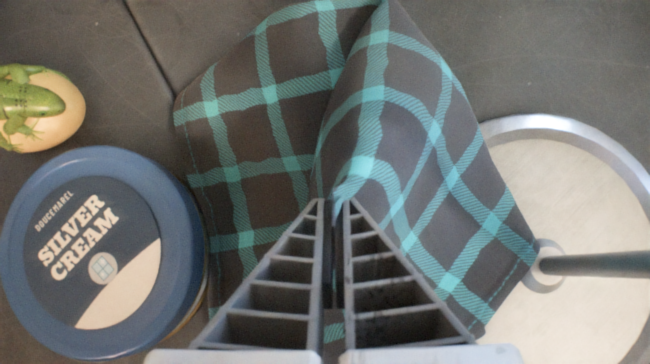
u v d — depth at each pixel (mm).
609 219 206
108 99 233
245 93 204
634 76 223
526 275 201
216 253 206
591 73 224
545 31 229
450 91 177
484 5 233
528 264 196
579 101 222
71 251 185
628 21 228
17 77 205
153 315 180
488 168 197
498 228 198
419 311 88
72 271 183
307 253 116
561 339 198
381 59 165
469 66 227
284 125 198
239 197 219
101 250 184
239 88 205
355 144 140
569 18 230
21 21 243
